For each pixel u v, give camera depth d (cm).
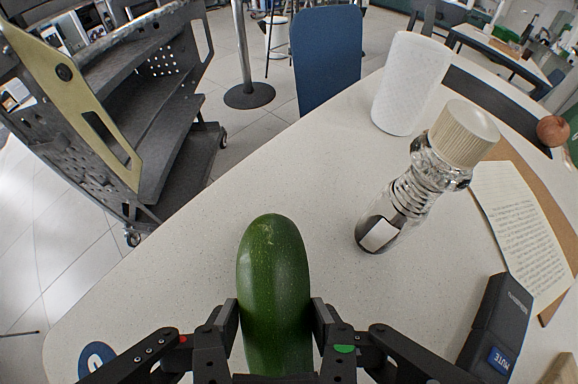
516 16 324.8
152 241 17.3
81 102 26.8
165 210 87.4
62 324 11.8
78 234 90.6
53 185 110.8
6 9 10.1
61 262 80.2
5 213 94.5
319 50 53.2
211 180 112.0
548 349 9.4
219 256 16.8
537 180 21.1
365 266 16.3
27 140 33.1
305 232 18.1
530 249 15.4
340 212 19.1
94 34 255.1
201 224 18.4
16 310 59.1
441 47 17.5
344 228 18.2
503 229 17.0
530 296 11.1
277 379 5.5
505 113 32.2
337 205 19.6
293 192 20.4
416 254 16.7
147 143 79.3
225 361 5.6
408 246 17.1
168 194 92.2
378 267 16.2
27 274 72.4
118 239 90.9
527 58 82.9
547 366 8.5
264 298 10.6
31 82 20.7
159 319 13.5
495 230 17.0
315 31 48.1
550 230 16.4
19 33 13.3
